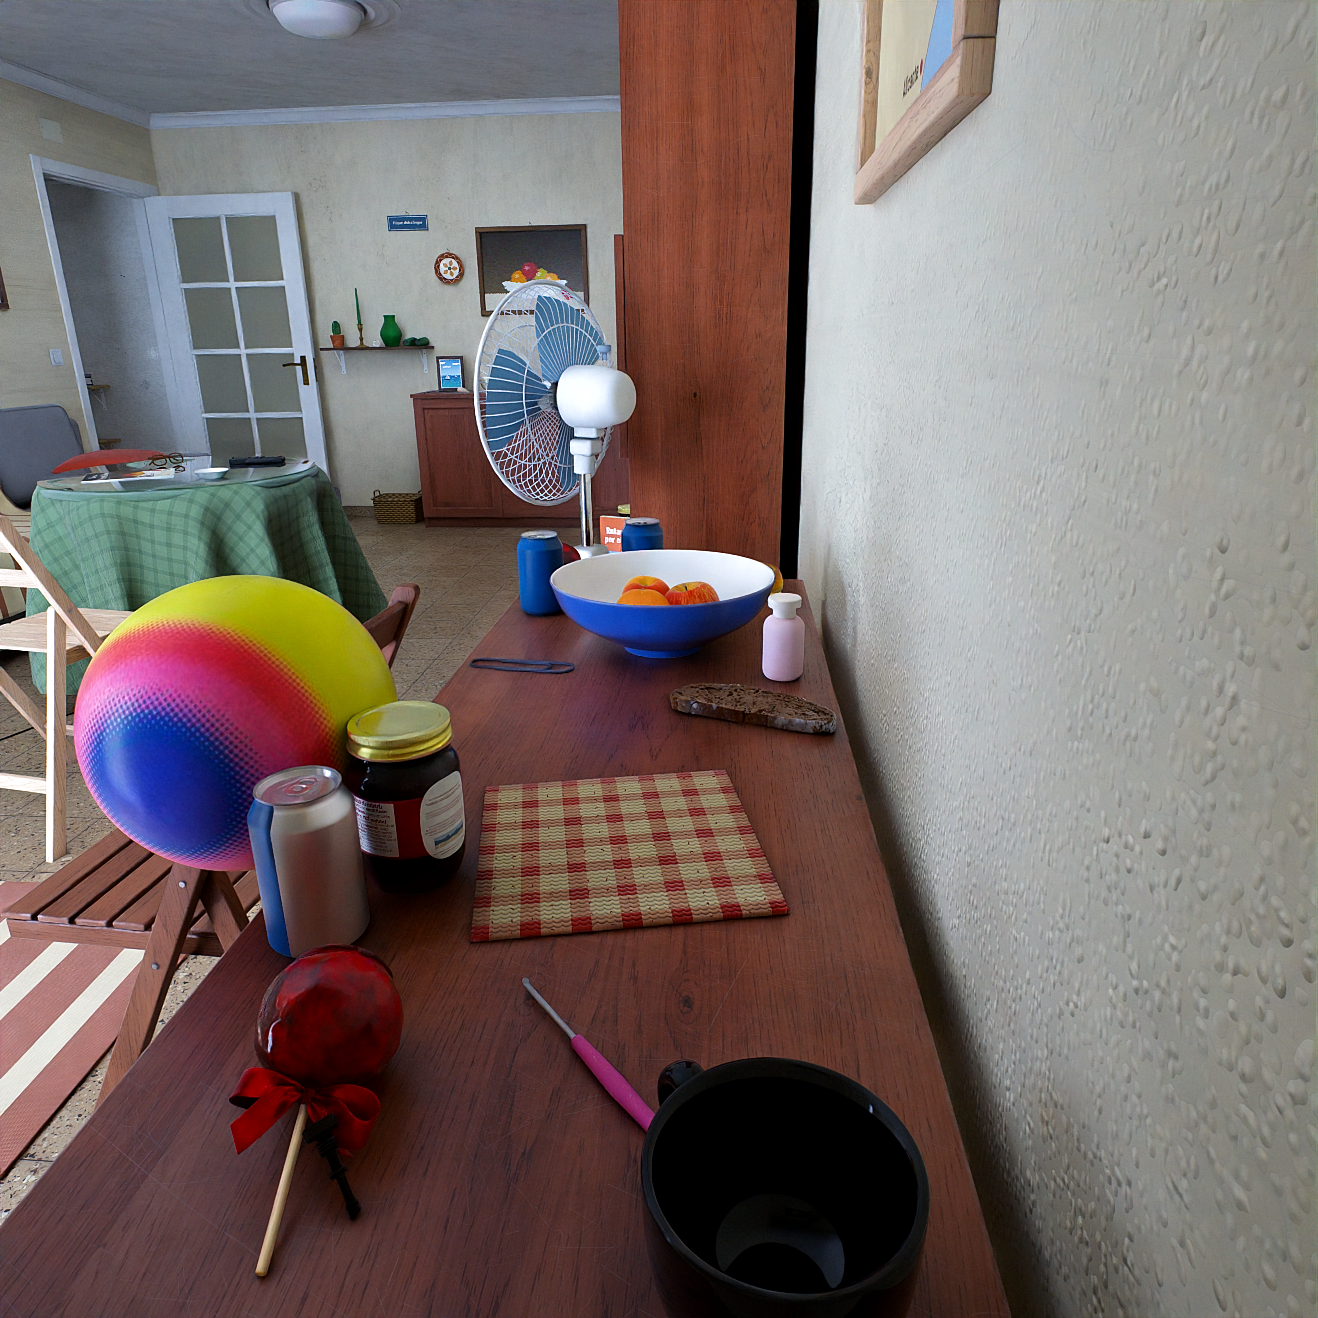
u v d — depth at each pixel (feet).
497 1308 1.267
